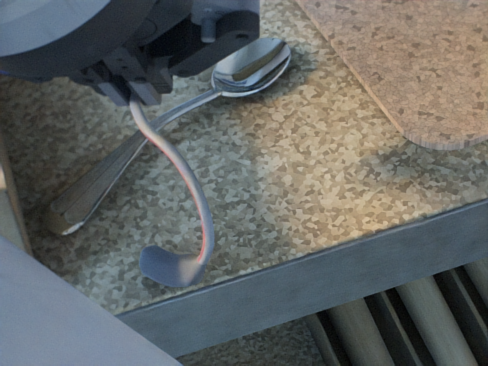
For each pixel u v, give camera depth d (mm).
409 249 585
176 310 555
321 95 619
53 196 582
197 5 432
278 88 623
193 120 610
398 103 610
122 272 555
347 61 629
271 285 566
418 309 948
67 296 179
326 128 606
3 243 189
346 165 592
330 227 569
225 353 958
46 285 179
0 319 149
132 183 587
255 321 583
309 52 638
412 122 602
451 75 621
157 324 557
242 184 585
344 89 622
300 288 576
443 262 603
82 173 591
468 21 644
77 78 487
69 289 185
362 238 568
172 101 618
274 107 615
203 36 444
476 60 627
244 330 585
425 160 593
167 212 576
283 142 601
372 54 630
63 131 607
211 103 617
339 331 943
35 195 583
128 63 454
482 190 581
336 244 565
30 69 392
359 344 927
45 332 157
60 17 337
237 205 578
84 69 468
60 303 174
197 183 498
